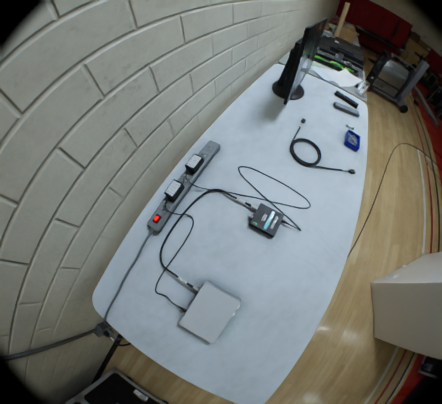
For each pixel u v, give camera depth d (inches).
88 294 19.59
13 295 7.34
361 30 124.74
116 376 26.81
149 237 21.75
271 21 25.71
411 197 54.47
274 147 26.89
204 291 17.57
